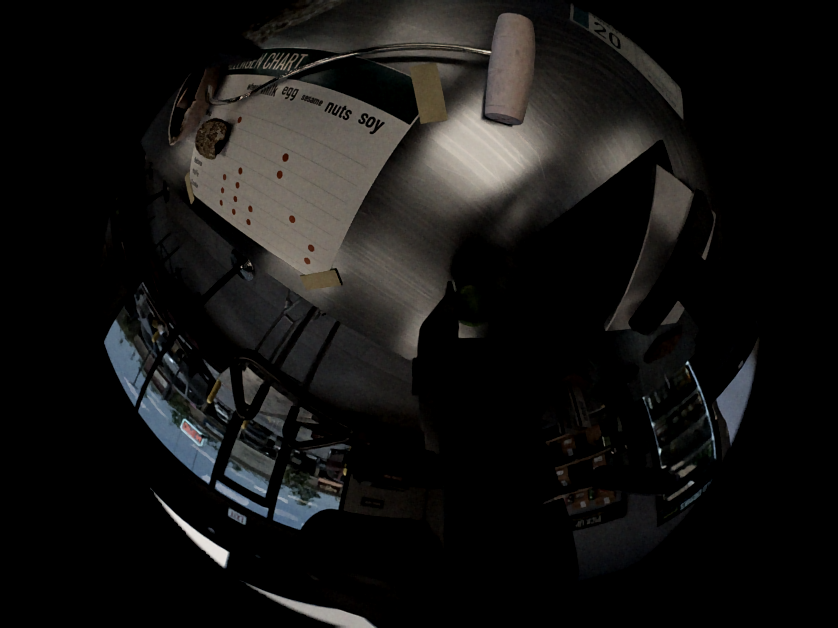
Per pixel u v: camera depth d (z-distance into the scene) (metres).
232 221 0.146
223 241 1.140
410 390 2.185
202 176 0.103
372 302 0.203
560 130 0.089
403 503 2.625
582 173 0.105
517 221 0.139
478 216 0.141
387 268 0.176
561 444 1.730
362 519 0.058
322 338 1.754
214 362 1.973
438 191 0.132
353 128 0.103
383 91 0.085
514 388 0.089
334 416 0.412
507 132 0.099
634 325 0.159
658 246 0.108
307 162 0.117
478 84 0.078
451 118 0.098
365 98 0.088
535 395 0.093
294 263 0.178
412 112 0.096
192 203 0.123
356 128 0.103
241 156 0.103
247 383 0.518
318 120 0.096
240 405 0.290
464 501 0.055
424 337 0.101
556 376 0.095
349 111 0.094
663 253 0.109
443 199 0.136
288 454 2.147
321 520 0.051
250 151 0.102
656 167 0.067
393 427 3.159
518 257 0.158
